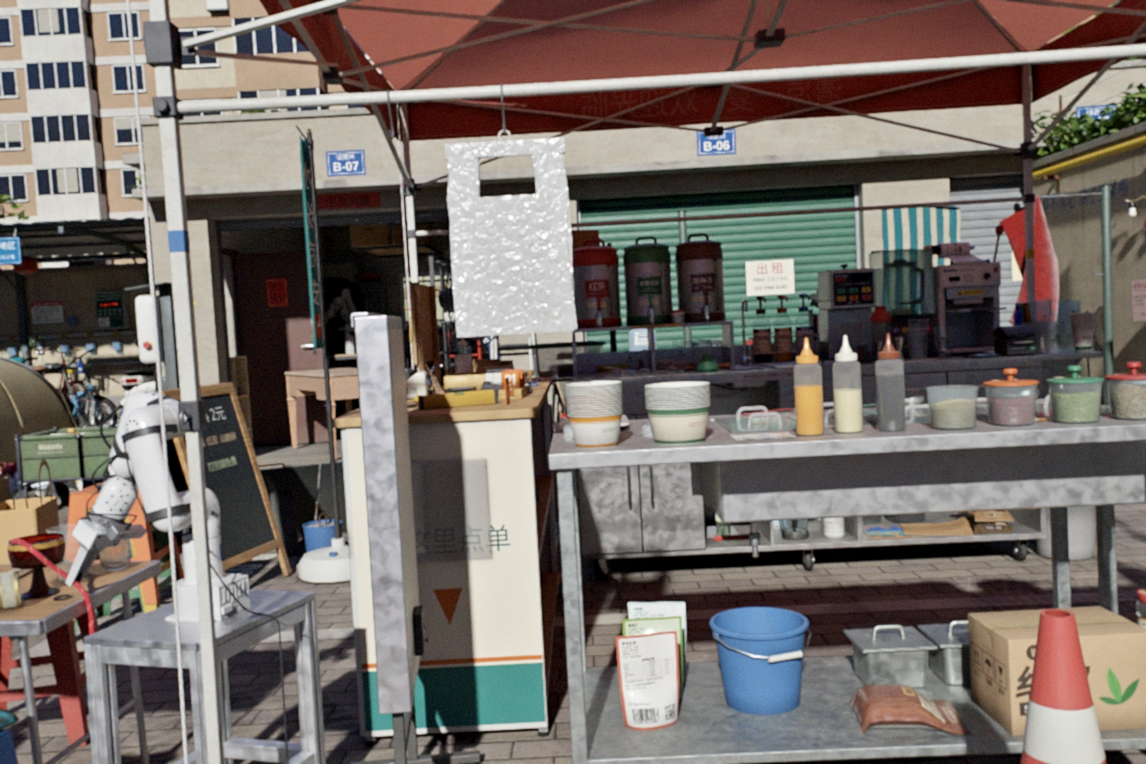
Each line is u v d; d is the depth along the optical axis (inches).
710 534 183.04
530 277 80.05
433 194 358.27
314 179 186.67
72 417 423.14
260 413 422.39
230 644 86.36
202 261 360.39
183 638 85.10
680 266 186.37
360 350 86.88
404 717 100.51
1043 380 173.24
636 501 171.55
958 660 96.72
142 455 86.98
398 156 179.49
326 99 79.54
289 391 404.21
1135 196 289.95
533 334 356.49
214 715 82.27
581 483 171.48
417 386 132.88
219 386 189.98
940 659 97.90
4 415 378.57
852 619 147.64
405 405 102.62
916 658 96.39
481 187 357.97
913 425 88.95
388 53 169.32
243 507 186.21
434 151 357.45
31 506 125.28
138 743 116.83
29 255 567.79
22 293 573.20
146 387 215.70
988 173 355.97
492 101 194.05
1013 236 299.67
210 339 361.87
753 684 91.90
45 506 121.13
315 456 379.10
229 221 370.54
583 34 178.00
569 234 80.23
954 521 180.78
